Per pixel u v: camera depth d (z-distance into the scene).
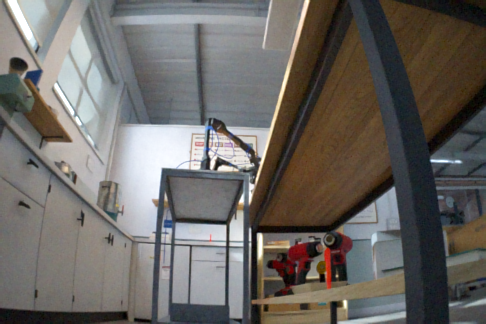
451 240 0.824
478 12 0.610
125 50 4.683
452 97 0.997
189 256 3.346
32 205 1.409
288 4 3.088
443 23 0.703
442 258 0.352
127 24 3.916
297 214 2.323
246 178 1.793
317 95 0.950
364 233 4.167
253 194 1.928
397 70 0.474
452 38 0.745
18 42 1.923
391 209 4.301
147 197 4.209
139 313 3.042
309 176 1.669
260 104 6.251
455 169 9.034
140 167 4.375
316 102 0.983
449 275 0.386
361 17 0.546
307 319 3.376
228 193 2.077
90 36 3.456
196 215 2.569
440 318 0.319
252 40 4.676
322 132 1.260
